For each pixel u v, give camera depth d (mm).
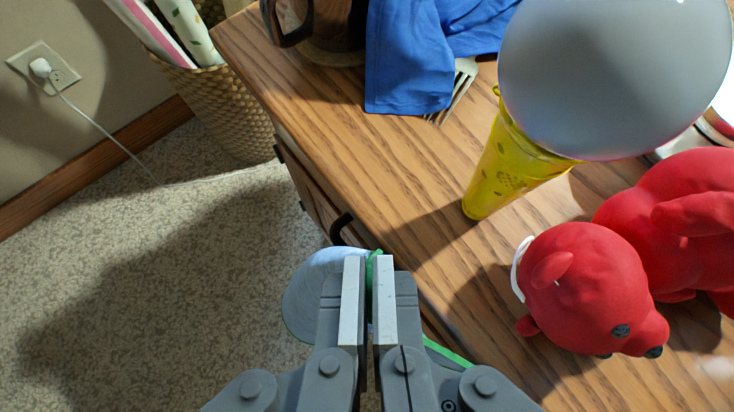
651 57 113
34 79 779
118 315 980
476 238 305
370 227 308
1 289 999
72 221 1052
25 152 895
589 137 131
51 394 926
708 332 284
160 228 1047
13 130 837
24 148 886
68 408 918
